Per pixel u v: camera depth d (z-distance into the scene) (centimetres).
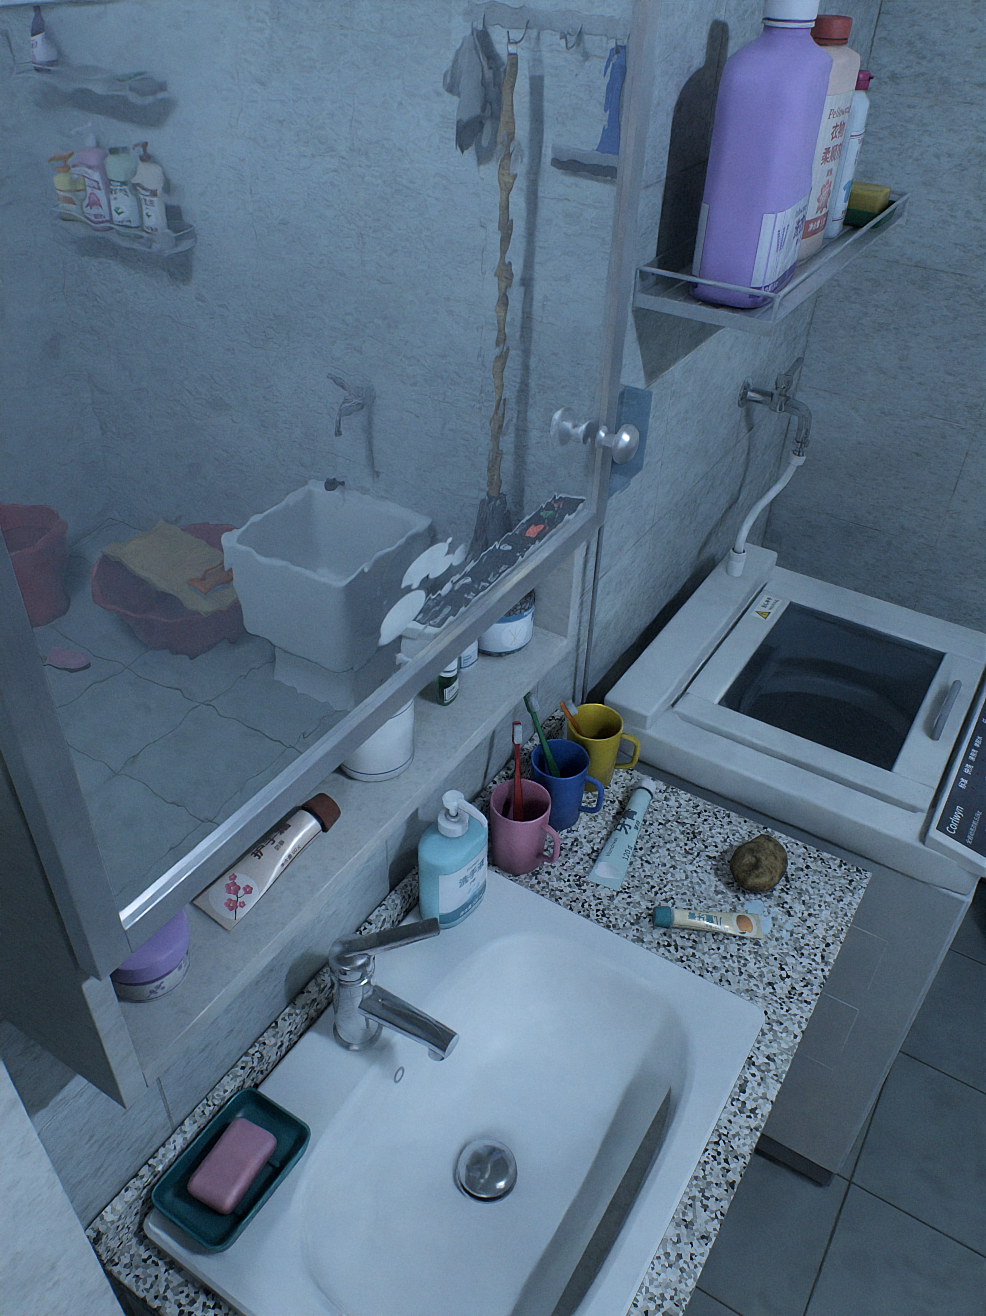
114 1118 86.3
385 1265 99.4
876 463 197.5
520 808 125.3
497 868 127.3
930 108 163.3
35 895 53.5
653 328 126.9
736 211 109.4
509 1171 106.5
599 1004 116.5
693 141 117.7
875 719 173.7
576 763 132.4
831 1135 166.8
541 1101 113.9
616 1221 97.4
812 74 102.5
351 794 85.8
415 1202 104.7
